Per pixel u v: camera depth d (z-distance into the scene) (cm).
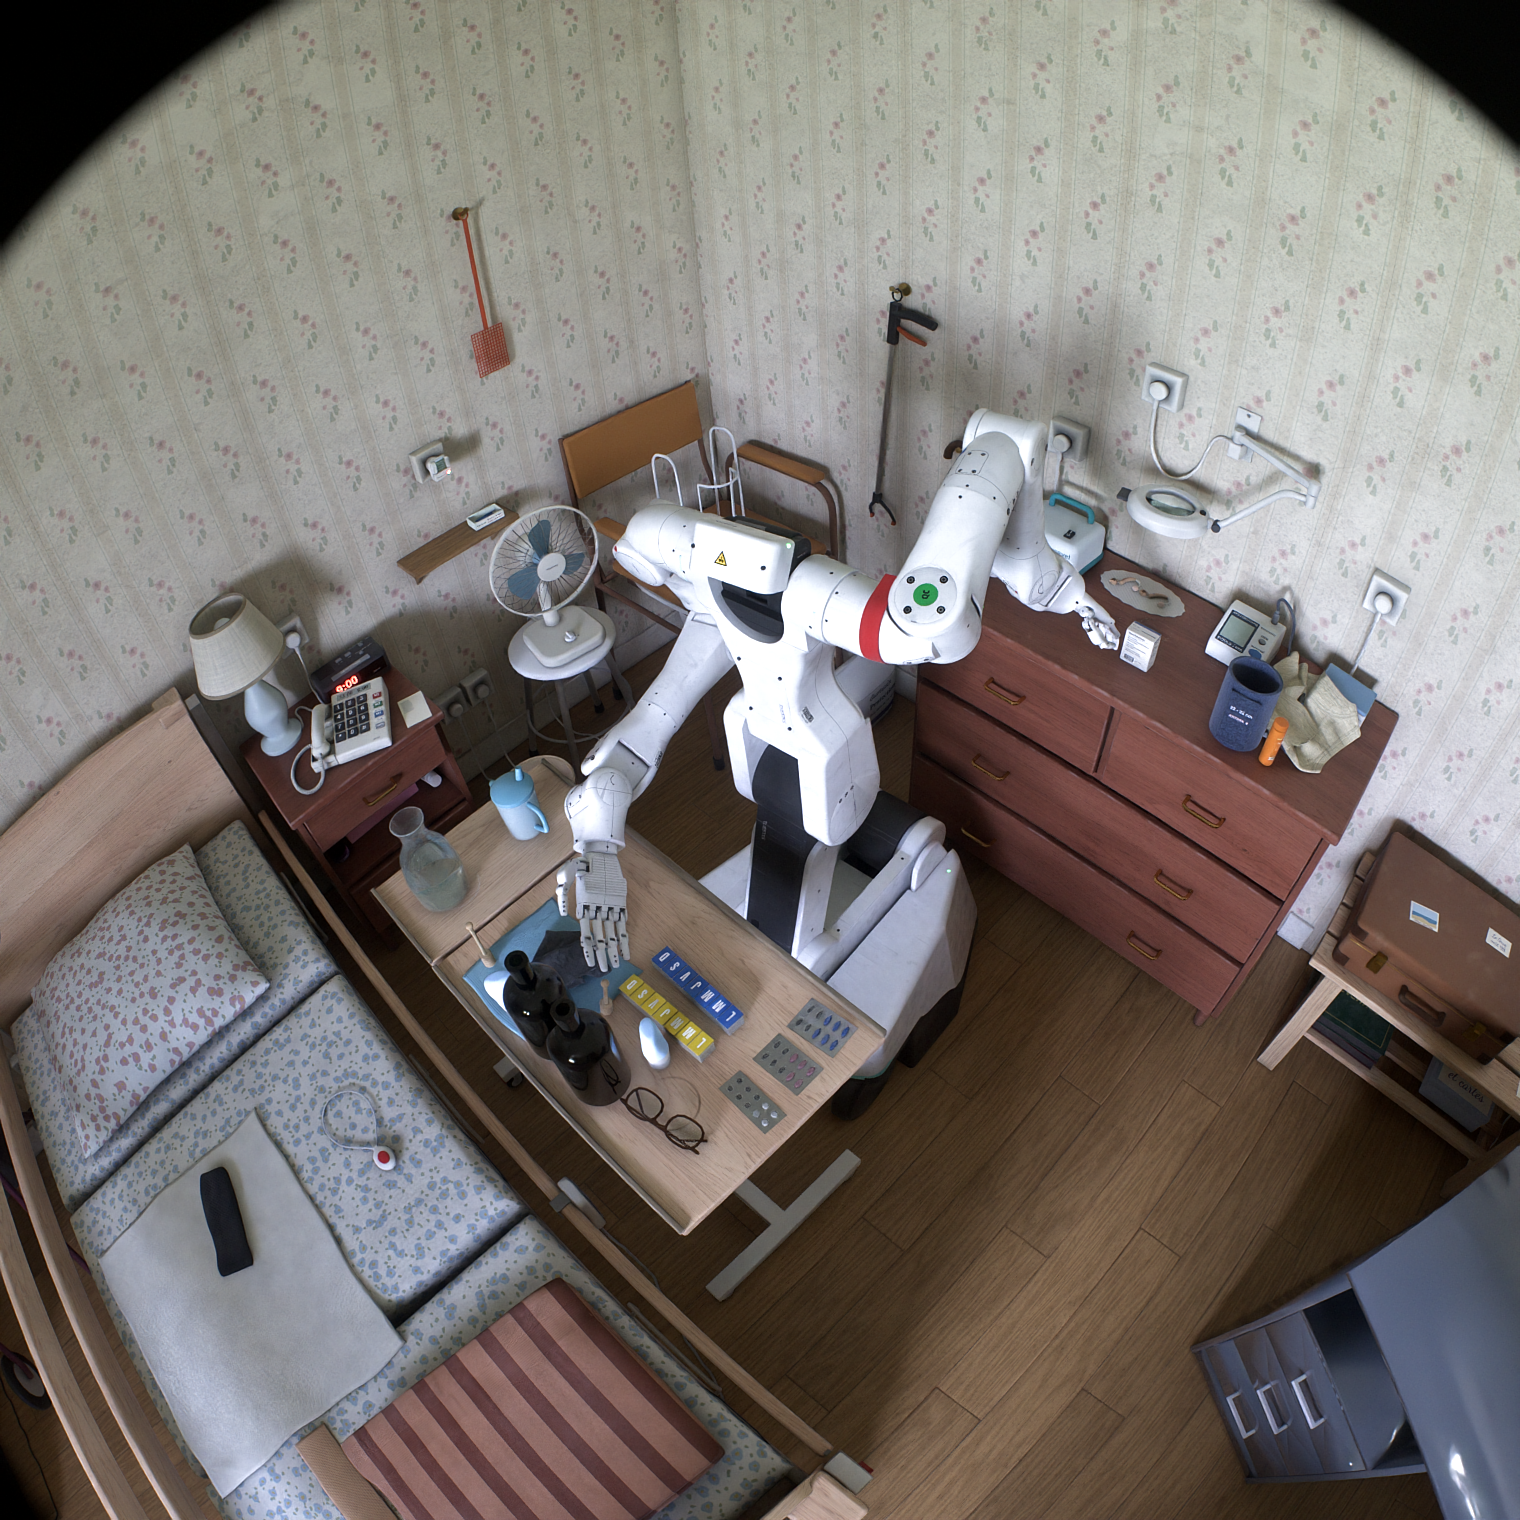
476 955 139.4
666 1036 130.2
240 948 161.7
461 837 154.2
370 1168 139.0
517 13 124.4
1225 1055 203.0
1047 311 159.4
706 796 258.5
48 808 147.4
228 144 104.1
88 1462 80.0
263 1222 131.1
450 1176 138.6
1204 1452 146.0
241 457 155.5
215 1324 118.3
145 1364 111.6
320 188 127.3
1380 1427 101.7
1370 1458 98.7
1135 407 161.5
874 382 205.9
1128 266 139.0
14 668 134.1
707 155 182.6
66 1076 137.7
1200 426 153.6
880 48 131.5
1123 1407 155.0
